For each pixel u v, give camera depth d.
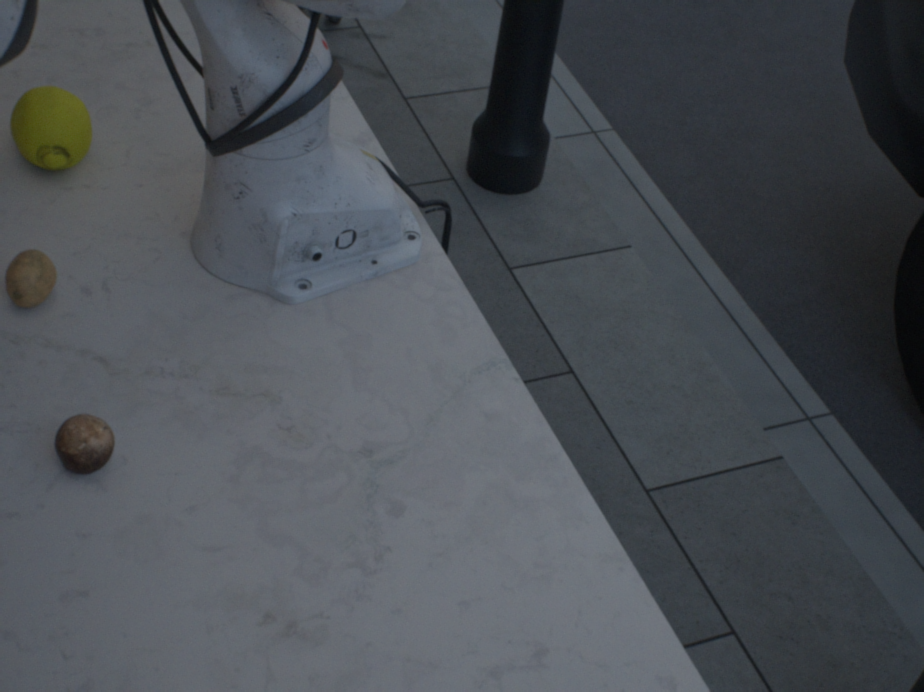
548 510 1.166
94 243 1.332
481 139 2.898
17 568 1.064
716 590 2.275
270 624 1.055
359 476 1.167
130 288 1.295
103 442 1.122
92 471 1.126
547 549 1.137
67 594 1.053
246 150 1.223
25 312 1.257
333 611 1.069
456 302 1.336
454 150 3.042
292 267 1.309
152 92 1.515
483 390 1.256
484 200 2.930
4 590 1.050
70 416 1.177
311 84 1.195
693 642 2.197
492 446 1.209
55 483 1.125
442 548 1.124
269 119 1.195
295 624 1.057
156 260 1.326
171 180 1.413
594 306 2.733
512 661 1.057
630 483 2.416
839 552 2.365
